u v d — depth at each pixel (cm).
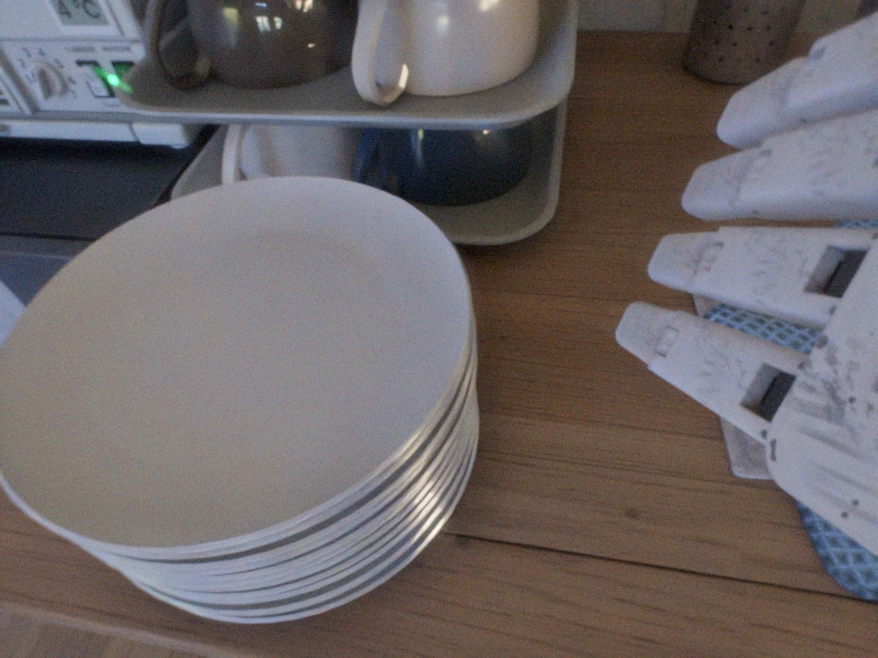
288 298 25.7
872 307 6.5
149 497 19.6
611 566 26.3
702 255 13.1
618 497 28.3
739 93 14.4
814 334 32.1
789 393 7.1
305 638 25.3
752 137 14.0
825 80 10.5
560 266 39.0
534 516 28.0
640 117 50.0
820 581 25.2
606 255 39.3
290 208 29.4
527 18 35.6
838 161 9.2
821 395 6.7
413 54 35.1
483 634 24.9
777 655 23.6
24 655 106.7
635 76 54.6
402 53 35.3
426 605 25.8
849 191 8.9
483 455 30.3
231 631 25.7
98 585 27.5
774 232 10.2
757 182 11.4
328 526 19.3
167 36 42.2
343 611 25.9
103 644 106.9
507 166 42.1
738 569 25.8
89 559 28.4
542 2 45.1
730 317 33.5
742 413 9.1
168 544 17.8
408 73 36.1
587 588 25.7
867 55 9.6
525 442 30.6
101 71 45.3
